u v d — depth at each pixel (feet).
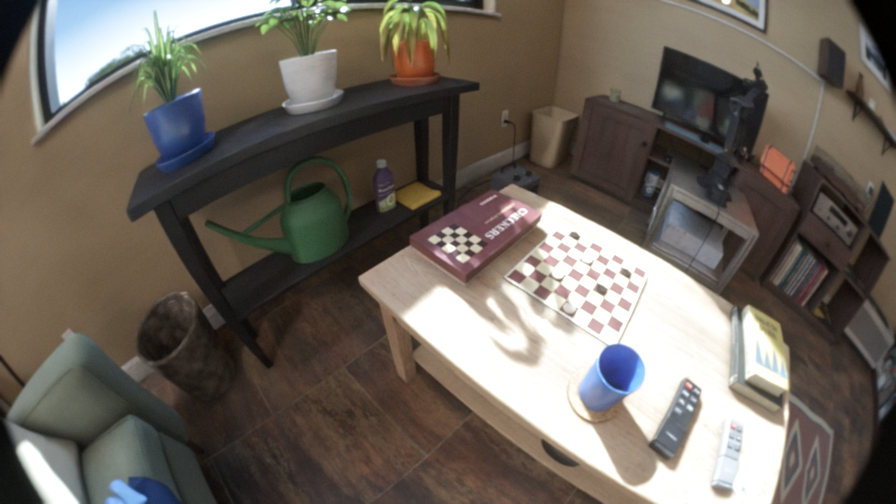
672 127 4.236
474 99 4.921
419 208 3.604
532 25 4.938
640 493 0.854
